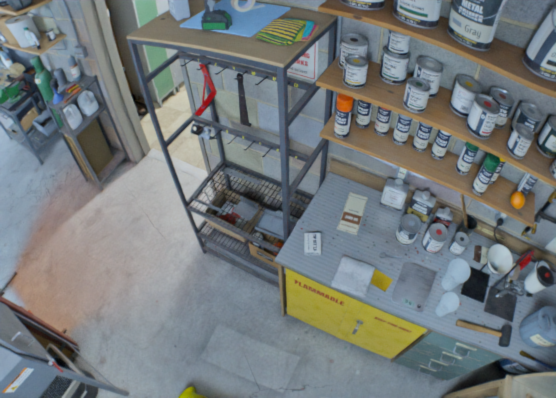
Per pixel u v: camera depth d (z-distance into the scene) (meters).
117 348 2.219
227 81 1.871
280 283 1.917
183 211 2.951
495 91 1.055
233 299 2.474
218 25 1.178
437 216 1.654
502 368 1.911
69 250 2.731
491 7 0.749
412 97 1.103
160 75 3.564
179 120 3.660
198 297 2.487
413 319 1.437
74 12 2.014
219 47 1.119
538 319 1.190
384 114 1.422
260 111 1.924
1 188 3.239
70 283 2.535
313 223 1.771
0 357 1.041
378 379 2.055
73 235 2.827
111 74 2.539
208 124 1.896
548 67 0.772
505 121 1.075
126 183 3.166
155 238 2.798
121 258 2.688
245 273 2.596
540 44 0.766
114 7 2.855
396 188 1.677
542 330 1.161
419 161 1.422
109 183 3.177
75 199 3.078
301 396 2.024
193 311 2.421
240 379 2.112
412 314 1.452
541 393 1.183
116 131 3.012
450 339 1.426
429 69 1.108
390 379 2.044
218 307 2.438
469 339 1.335
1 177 3.353
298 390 2.053
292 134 1.932
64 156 3.463
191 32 1.214
